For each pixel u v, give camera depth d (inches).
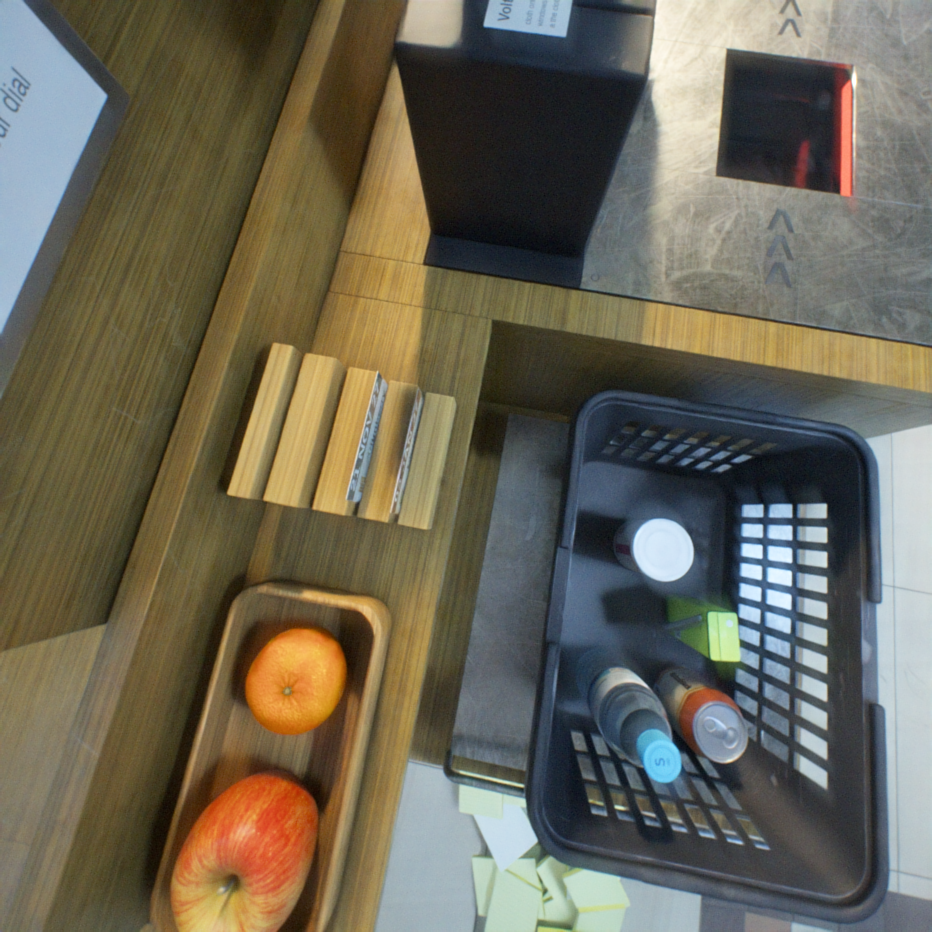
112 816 9.92
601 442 22.28
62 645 46.36
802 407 18.03
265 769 12.43
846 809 15.36
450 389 14.98
